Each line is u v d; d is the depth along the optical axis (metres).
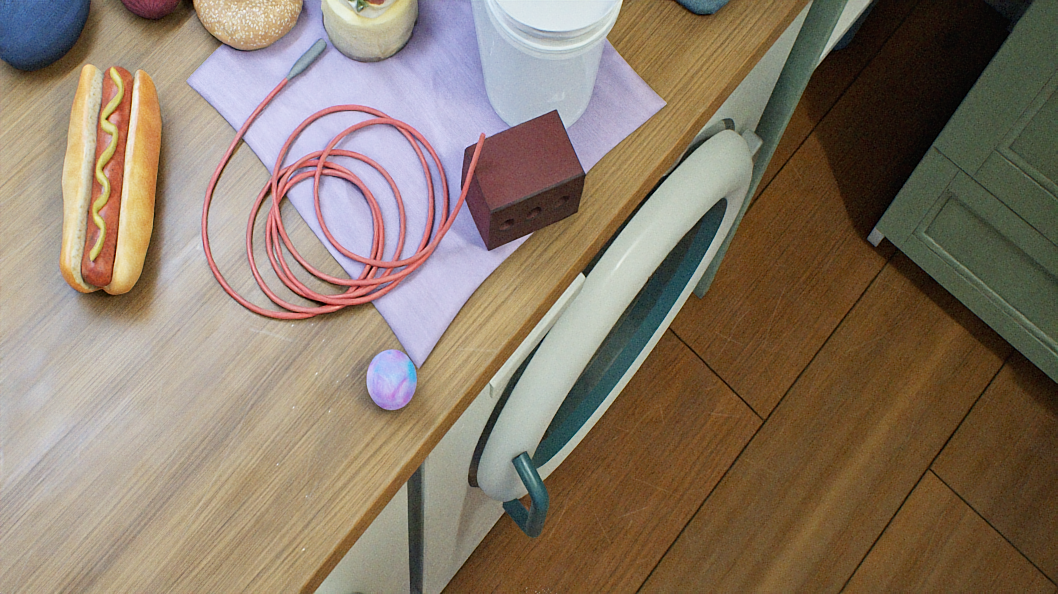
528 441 1.204
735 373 1.804
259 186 0.890
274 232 0.872
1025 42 1.421
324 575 0.815
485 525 1.635
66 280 0.827
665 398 1.789
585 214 0.884
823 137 1.945
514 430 1.196
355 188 0.888
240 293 0.860
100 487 0.810
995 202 1.608
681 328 1.829
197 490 0.809
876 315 1.838
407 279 0.862
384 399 0.804
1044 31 1.394
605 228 0.883
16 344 0.845
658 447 1.763
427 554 1.383
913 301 1.846
